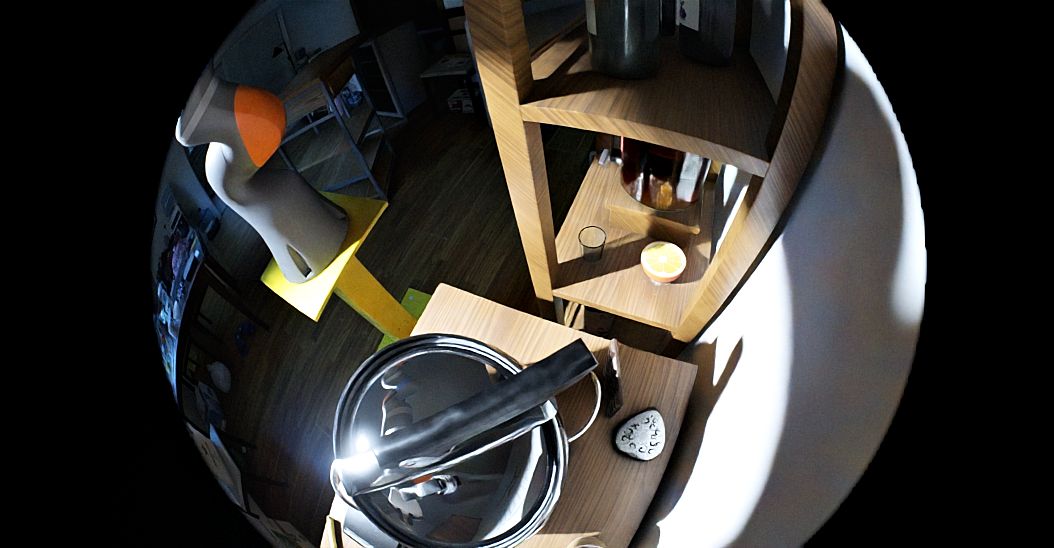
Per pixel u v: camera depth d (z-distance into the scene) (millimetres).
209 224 2129
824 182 167
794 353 173
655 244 532
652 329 835
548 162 1916
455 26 2060
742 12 299
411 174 2033
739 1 282
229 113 268
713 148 220
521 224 420
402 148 2235
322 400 1250
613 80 278
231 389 1265
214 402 1104
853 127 107
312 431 1156
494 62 231
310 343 1429
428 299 1486
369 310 894
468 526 198
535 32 1449
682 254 511
